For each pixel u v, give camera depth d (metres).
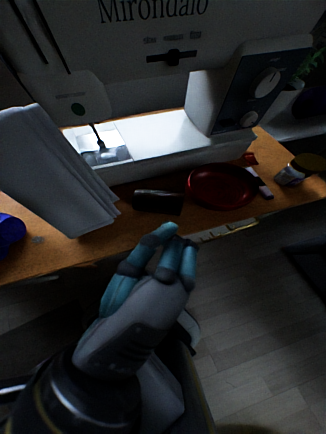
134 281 0.094
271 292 0.916
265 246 1.036
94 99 0.196
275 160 0.406
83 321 0.674
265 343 0.811
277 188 0.367
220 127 0.290
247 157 0.404
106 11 0.134
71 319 0.855
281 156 0.413
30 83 0.165
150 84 0.535
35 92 0.174
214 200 0.338
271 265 0.983
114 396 0.073
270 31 0.179
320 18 0.193
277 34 0.184
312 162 0.305
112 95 0.536
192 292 0.915
